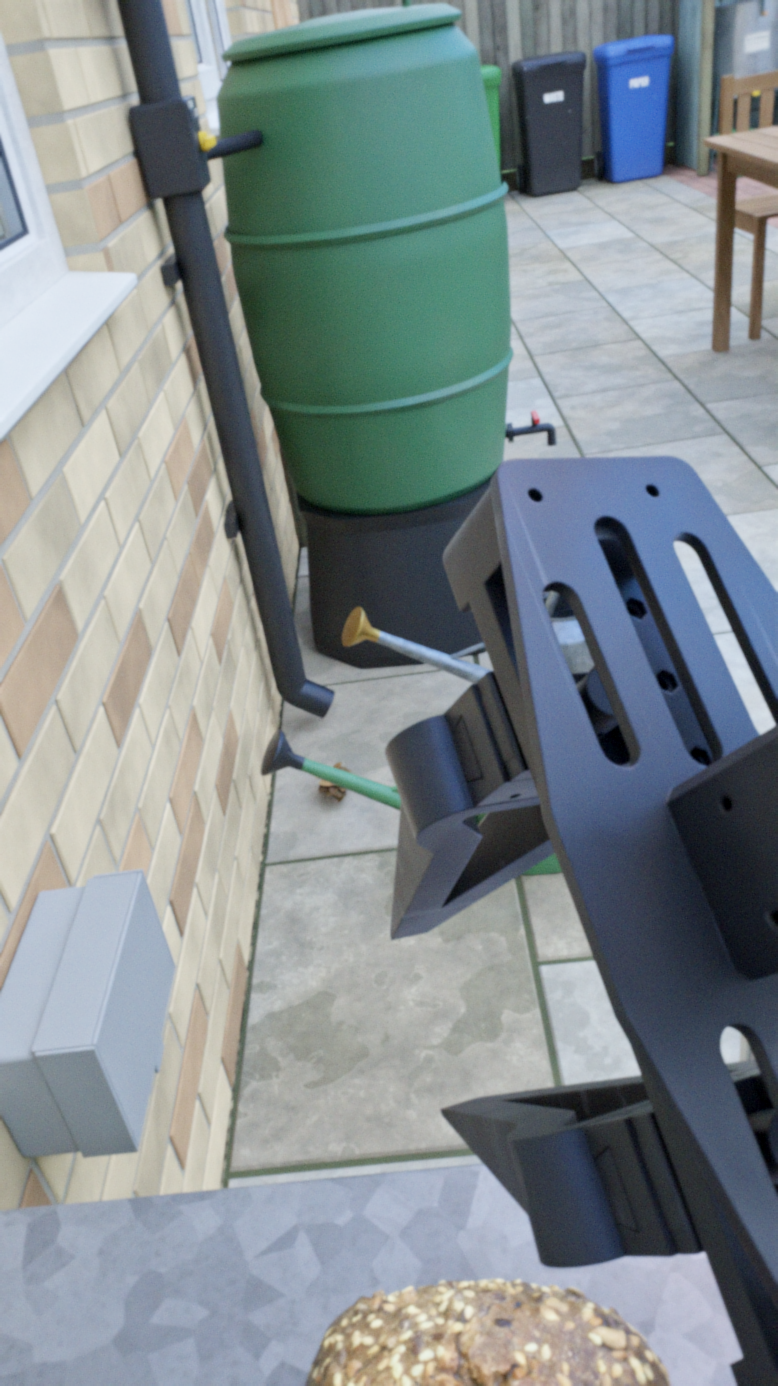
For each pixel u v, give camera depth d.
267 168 1.913
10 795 0.882
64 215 1.356
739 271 5.050
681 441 3.339
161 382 1.617
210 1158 1.345
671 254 5.582
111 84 1.549
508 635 0.176
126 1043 0.807
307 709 2.211
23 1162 0.818
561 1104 0.214
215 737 1.658
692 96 7.423
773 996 0.144
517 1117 0.194
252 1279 0.366
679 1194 0.150
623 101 7.447
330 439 2.161
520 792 0.186
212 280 1.753
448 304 2.009
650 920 0.143
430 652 2.068
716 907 0.146
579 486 0.176
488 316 2.089
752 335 4.099
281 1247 0.374
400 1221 0.375
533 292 5.343
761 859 0.137
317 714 2.221
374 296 1.963
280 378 2.143
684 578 0.175
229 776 1.727
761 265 3.962
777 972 0.139
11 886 0.856
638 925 0.142
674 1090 0.133
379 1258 0.365
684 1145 0.148
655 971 0.140
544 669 0.156
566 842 0.144
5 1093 0.772
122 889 0.879
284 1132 1.433
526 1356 0.301
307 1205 0.386
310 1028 1.574
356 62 1.806
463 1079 1.460
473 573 0.182
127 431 1.381
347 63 1.807
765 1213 0.130
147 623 1.351
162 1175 1.156
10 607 0.926
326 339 2.024
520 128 7.810
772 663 0.173
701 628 0.171
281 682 2.174
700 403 3.616
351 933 1.725
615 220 6.622
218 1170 1.376
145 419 1.499
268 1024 1.593
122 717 1.200
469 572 0.183
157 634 1.393
